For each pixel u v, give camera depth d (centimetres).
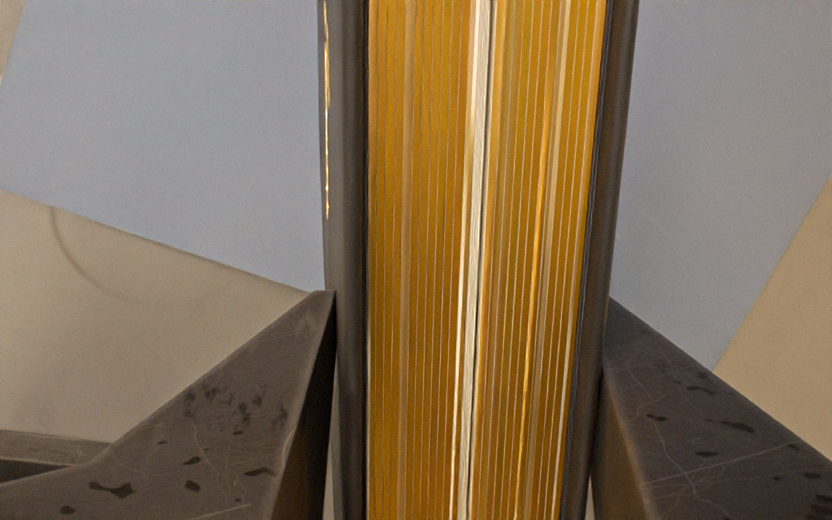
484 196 10.7
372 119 10.1
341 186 10.3
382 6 9.7
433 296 11.0
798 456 9.6
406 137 10.2
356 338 10.7
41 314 36.6
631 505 9.5
